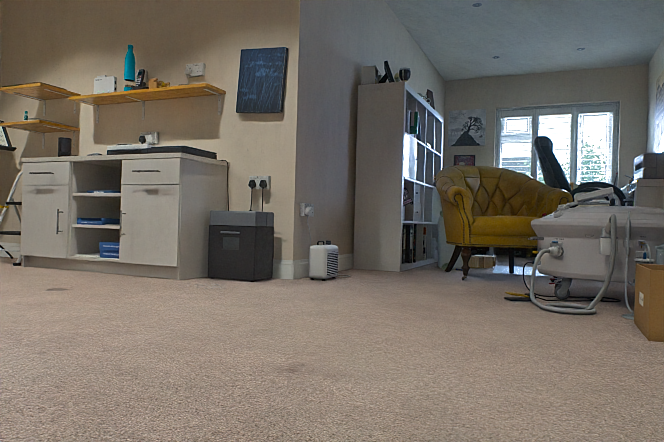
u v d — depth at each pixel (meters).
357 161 4.197
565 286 2.694
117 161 3.392
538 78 7.034
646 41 5.754
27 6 4.371
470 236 3.472
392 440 0.883
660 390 1.205
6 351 1.384
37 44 4.315
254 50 3.420
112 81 3.816
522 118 7.336
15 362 1.284
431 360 1.415
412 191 4.405
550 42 5.869
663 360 1.488
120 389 1.105
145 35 3.845
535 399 1.116
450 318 2.068
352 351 1.490
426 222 4.838
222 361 1.346
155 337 1.594
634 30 5.449
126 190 3.241
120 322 1.806
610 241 2.416
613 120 6.751
